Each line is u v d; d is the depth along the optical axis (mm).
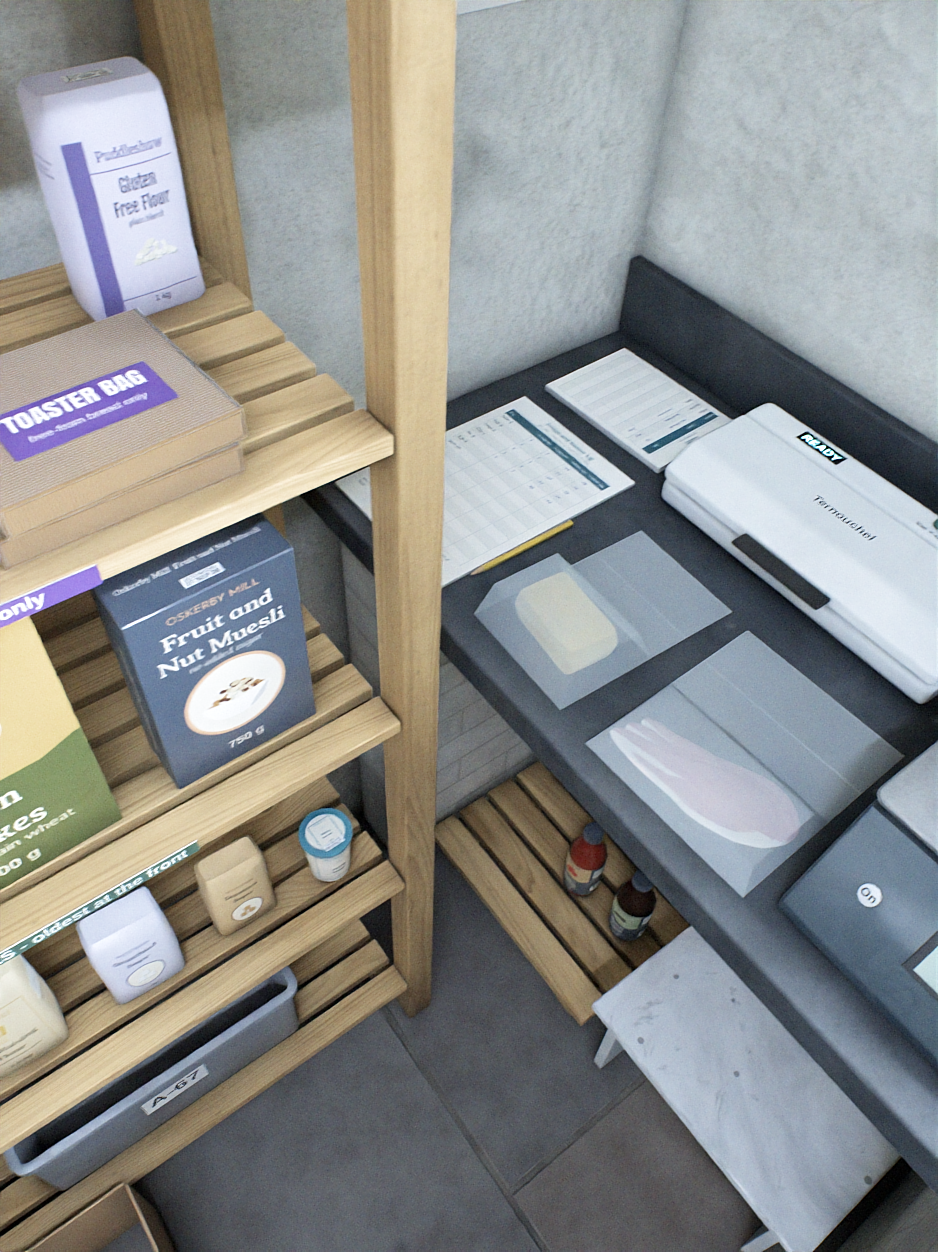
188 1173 1483
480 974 1698
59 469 590
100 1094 1399
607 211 1245
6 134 772
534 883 1748
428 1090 1573
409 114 538
